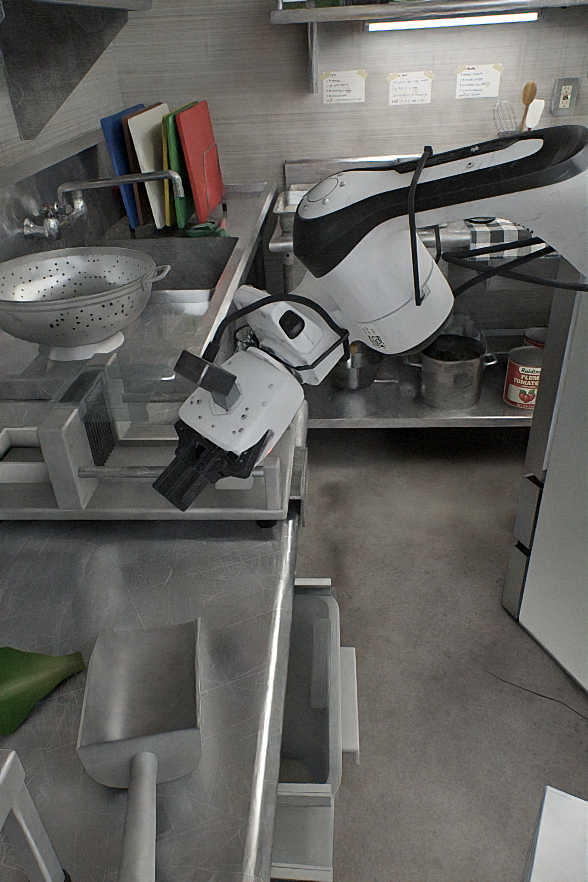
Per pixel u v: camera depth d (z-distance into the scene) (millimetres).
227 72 2424
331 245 555
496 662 1722
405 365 2671
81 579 764
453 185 496
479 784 1452
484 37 2321
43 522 859
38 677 643
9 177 1562
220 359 1638
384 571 2025
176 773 548
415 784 1458
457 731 1561
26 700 623
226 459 666
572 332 1374
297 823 769
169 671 644
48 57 1614
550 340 1424
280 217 2004
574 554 1526
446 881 1295
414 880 1299
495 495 2323
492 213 496
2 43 1606
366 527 2207
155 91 2472
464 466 2483
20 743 590
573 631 1600
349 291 592
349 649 949
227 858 500
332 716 827
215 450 657
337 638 931
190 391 1160
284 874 657
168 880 490
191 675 623
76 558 796
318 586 1007
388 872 1312
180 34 2372
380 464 2520
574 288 603
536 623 1731
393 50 2357
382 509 2285
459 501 2303
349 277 578
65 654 672
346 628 1840
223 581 750
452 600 1911
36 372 1264
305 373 682
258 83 2437
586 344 1336
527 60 2350
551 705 1609
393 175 541
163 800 540
